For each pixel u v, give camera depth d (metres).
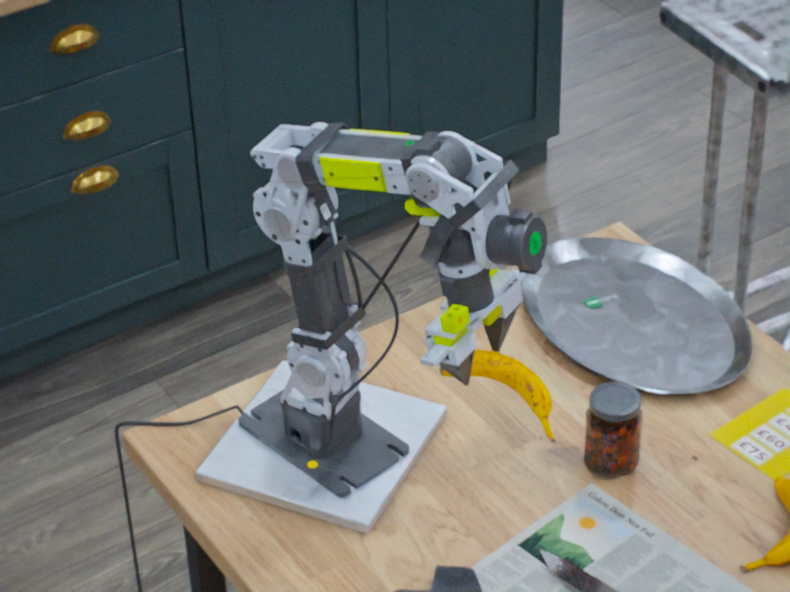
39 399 4.043
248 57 3.970
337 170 2.265
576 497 2.531
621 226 3.003
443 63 4.281
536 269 2.233
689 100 4.895
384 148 2.261
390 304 4.267
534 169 4.669
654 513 2.505
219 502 2.541
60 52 3.680
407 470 2.567
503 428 2.641
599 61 5.054
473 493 2.542
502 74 4.400
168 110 3.915
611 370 2.726
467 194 2.178
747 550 2.449
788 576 2.412
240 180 4.126
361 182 2.256
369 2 4.063
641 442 2.612
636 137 4.768
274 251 4.345
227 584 3.613
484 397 2.693
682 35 3.409
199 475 2.562
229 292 4.315
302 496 2.520
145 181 3.985
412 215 4.531
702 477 2.556
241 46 3.945
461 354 2.287
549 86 4.493
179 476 2.582
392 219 4.501
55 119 3.773
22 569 3.656
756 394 2.684
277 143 2.341
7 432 3.964
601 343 2.773
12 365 4.093
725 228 4.460
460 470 2.578
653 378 2.710
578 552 2.452
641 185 4.605
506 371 2.374
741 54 3.293
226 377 4.084
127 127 3.880
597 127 4.807
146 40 3.798
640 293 2.863
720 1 3.450
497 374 2.374
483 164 2.238
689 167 4.659
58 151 3.816
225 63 3.945
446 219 2.228
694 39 3.380
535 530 2.485
